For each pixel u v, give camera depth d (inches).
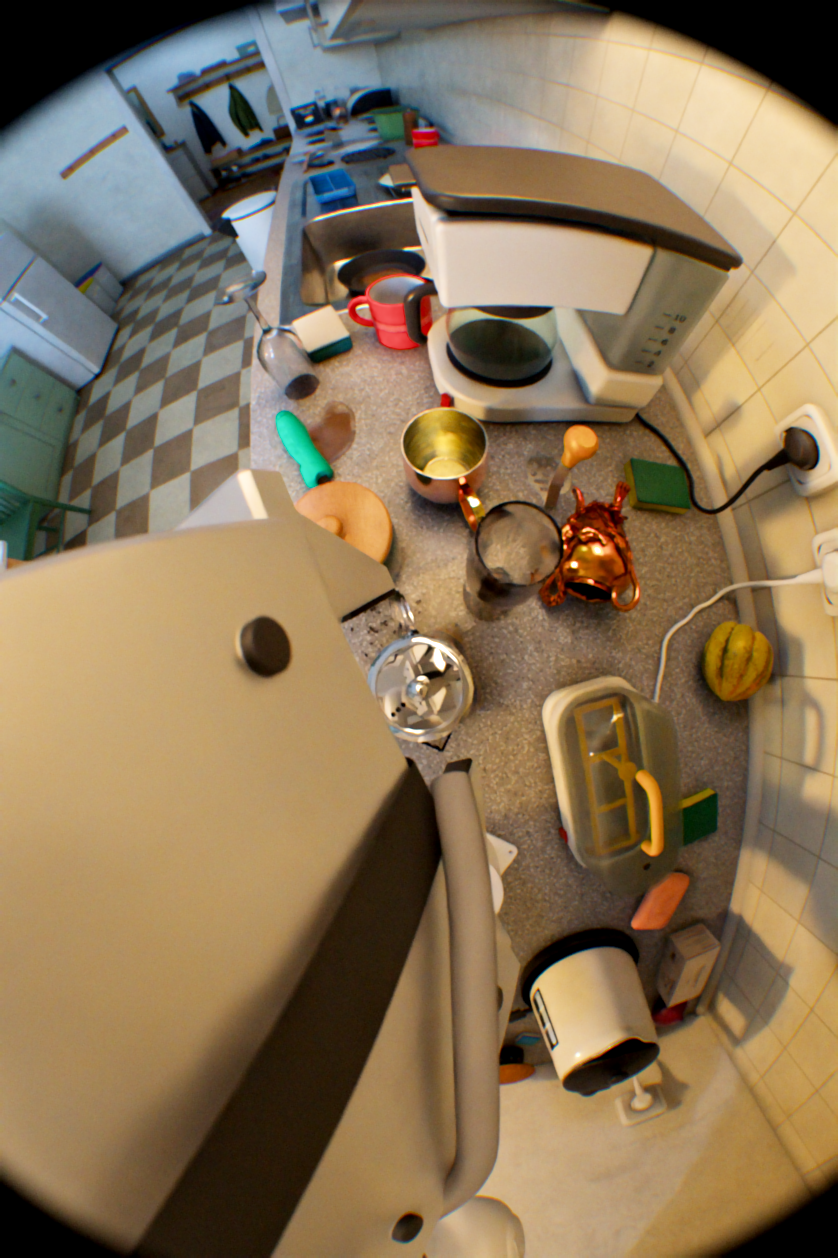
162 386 57.20
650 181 3.74
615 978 13.00
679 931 16.30
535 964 16.39
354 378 17.65
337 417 17.70
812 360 5.57
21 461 44.63
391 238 22.19
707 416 14.31
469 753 17.38
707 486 16.19
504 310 10.56
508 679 17.22
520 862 17.22
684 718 16.54
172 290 57.99
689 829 15.60
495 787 17.30
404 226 20.68
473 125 10.93
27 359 35.82
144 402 57.57
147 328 58.30
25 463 46.09
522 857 17.22
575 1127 9.39
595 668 16.91
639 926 15.71
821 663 10.55
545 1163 6.74
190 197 37.02
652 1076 11.55
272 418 18.01
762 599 14.49
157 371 57.45
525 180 4.21
